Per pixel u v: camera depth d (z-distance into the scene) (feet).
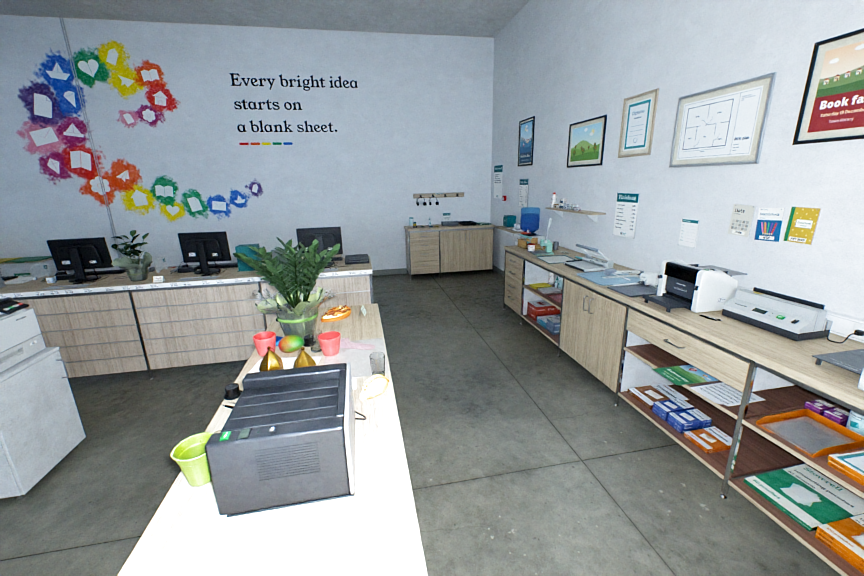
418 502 6.904
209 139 20.082
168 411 9.890
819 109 6.796
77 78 18.341
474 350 12.992
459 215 23.763
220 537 2.931
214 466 2.941
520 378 11.101
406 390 10.610
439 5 17.350
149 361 11.402
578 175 14.323
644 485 7.161
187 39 18.785
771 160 7.665
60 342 10.794
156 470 7.839
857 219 6.410
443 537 6.216
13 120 18.300
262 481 3.051
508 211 21.217
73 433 8.342
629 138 11.506
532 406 9.725
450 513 6.660
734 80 8.284
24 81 17.999
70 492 7.324
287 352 6.006
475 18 18.844
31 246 19.792
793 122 7.236
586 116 13.577
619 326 9.297
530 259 13.815
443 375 11.377
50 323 10.618
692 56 9.248
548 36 15.726
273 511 3.153
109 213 20.082
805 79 6.997
